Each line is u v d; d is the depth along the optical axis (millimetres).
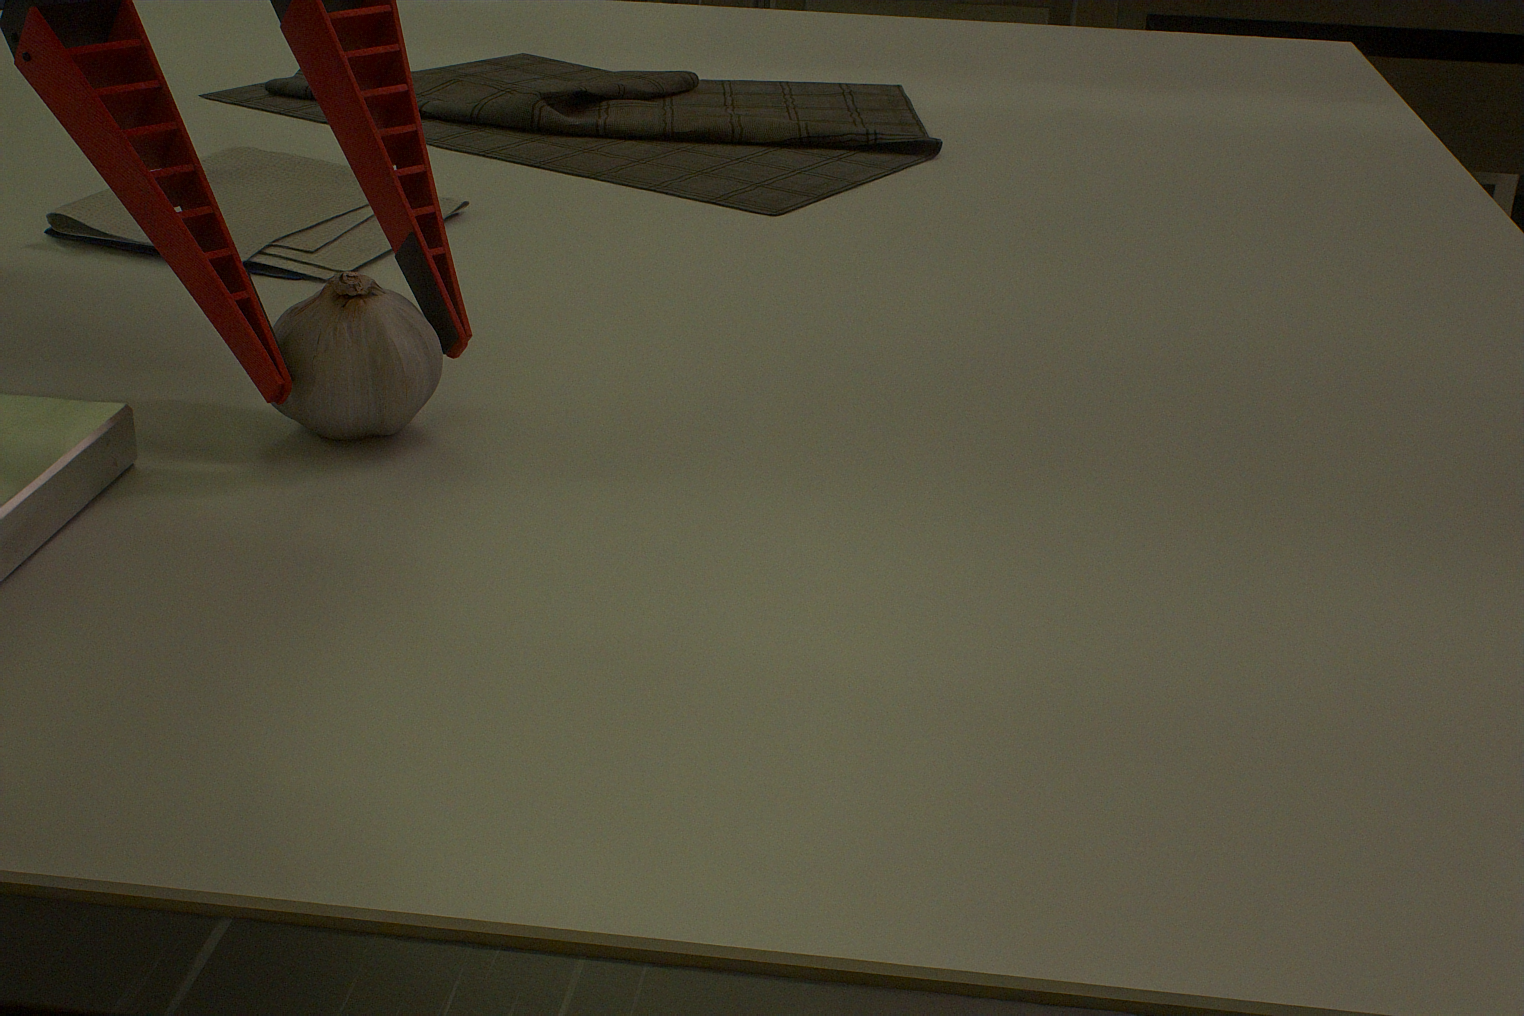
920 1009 334
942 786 395
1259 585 488
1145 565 497
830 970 341
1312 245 784
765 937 346
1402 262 765
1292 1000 335
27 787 383
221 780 388
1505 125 1650
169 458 538
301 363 533
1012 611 470
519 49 1109
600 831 376
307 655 437
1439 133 1659
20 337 626
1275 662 450
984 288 713
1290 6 1575
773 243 758
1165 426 589
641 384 607
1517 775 407
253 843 368
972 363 636
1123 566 496
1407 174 903
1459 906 363
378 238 731
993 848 375
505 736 407
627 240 755
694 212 797
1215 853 376
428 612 458
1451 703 435
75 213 719
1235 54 1176
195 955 340
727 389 605
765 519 515
